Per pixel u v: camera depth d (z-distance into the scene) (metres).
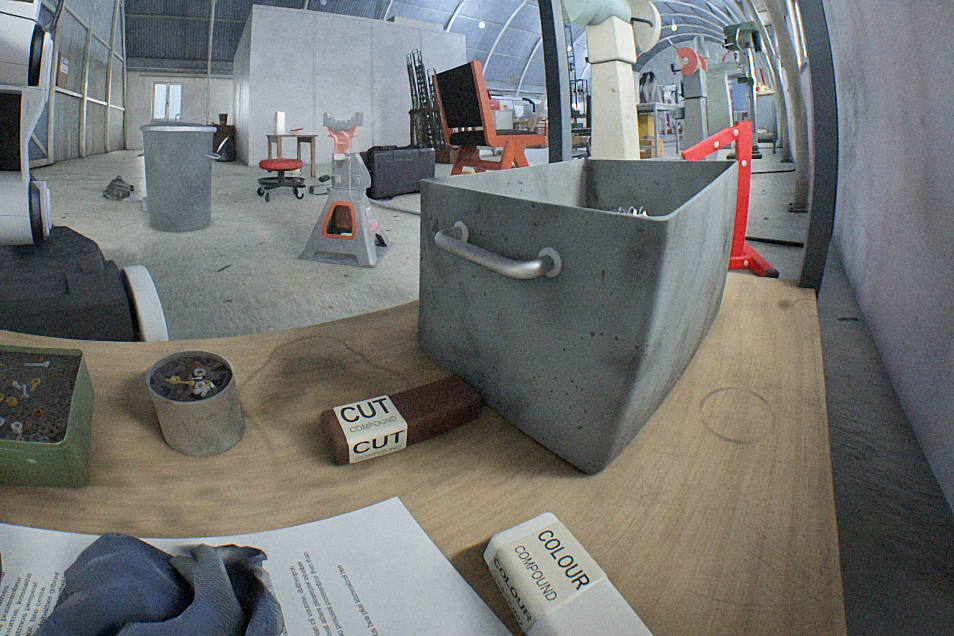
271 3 8.787
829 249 0.398
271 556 0.090
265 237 1.496
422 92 5.767
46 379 0.152
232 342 0.346
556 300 0.194
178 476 0.141
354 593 0.068
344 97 5.718
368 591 0.070
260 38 5.177
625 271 0.152
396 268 1.142
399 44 6.259
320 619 0.051
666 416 0.148
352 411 0.213
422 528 0.116
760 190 1.276
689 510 0.058
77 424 0.131
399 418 0.203
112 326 0.447
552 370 0.184
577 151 6.321
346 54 5.788
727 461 0.073
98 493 0.097
